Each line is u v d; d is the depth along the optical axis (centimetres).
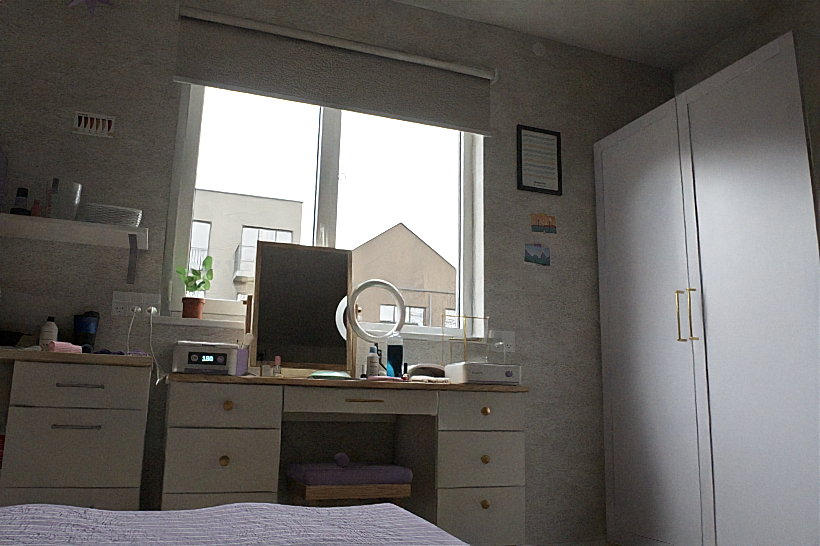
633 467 292.7
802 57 232.3
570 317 320.9
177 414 207.4
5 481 192.4
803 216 223.2
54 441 199.1
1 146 244.2
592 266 331.2
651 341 289.9
